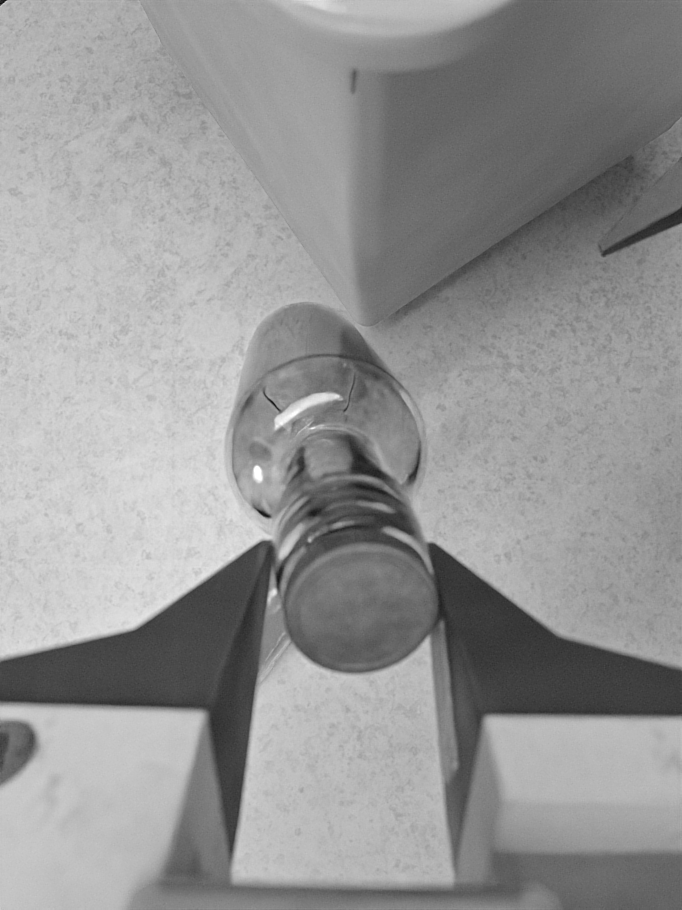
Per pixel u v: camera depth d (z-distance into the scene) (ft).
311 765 1.293
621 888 0.214
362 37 0.262
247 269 1.365
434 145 0.559
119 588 1.328
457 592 0.358
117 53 1.406
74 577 1.332
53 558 1.336
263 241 1.368
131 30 1.409
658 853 0.224
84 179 1.389
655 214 0.448
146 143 1.390
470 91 0.500
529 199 1.032
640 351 1.330
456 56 0.279
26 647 1.325
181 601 0.341
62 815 0.204
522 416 1.328
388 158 0.523
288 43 0.282
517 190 0.922
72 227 1.382
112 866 0.189
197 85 1.154
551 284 1.344
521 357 1.336
